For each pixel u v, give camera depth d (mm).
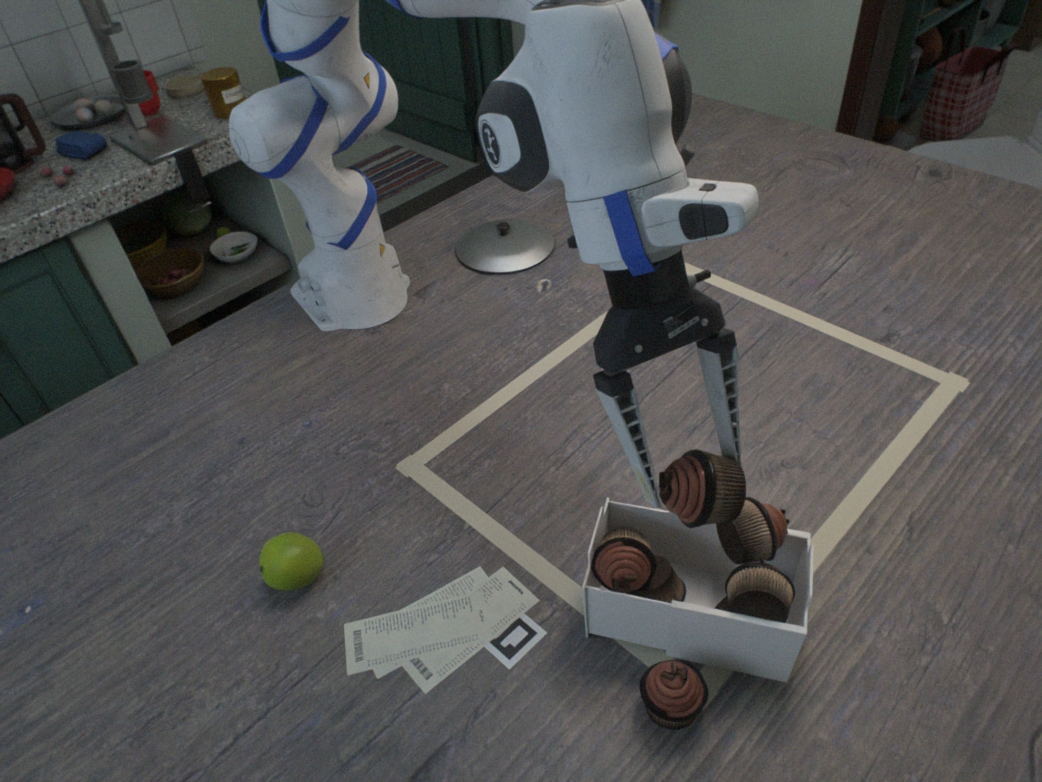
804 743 729
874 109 2370
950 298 1211
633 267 533
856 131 2346
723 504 606
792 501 941
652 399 1091
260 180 2113
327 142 1058
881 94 2357
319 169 1068
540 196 1546
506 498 978
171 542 964
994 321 1163
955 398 1049
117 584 922
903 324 1173
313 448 1068
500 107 552
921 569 858
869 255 1314
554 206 1512
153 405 1160
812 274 1285
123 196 1763
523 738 753
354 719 779
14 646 869
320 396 1148
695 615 735
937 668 773
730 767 718
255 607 885
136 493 1030
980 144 2446
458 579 893
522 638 832
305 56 937
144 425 1129
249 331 1281
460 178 3472
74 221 1711
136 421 1136
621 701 773
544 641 828
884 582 850
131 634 870
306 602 885
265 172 1045
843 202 1447
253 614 878
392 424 1092
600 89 487
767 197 1480
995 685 755
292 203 2144
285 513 986
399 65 3558
